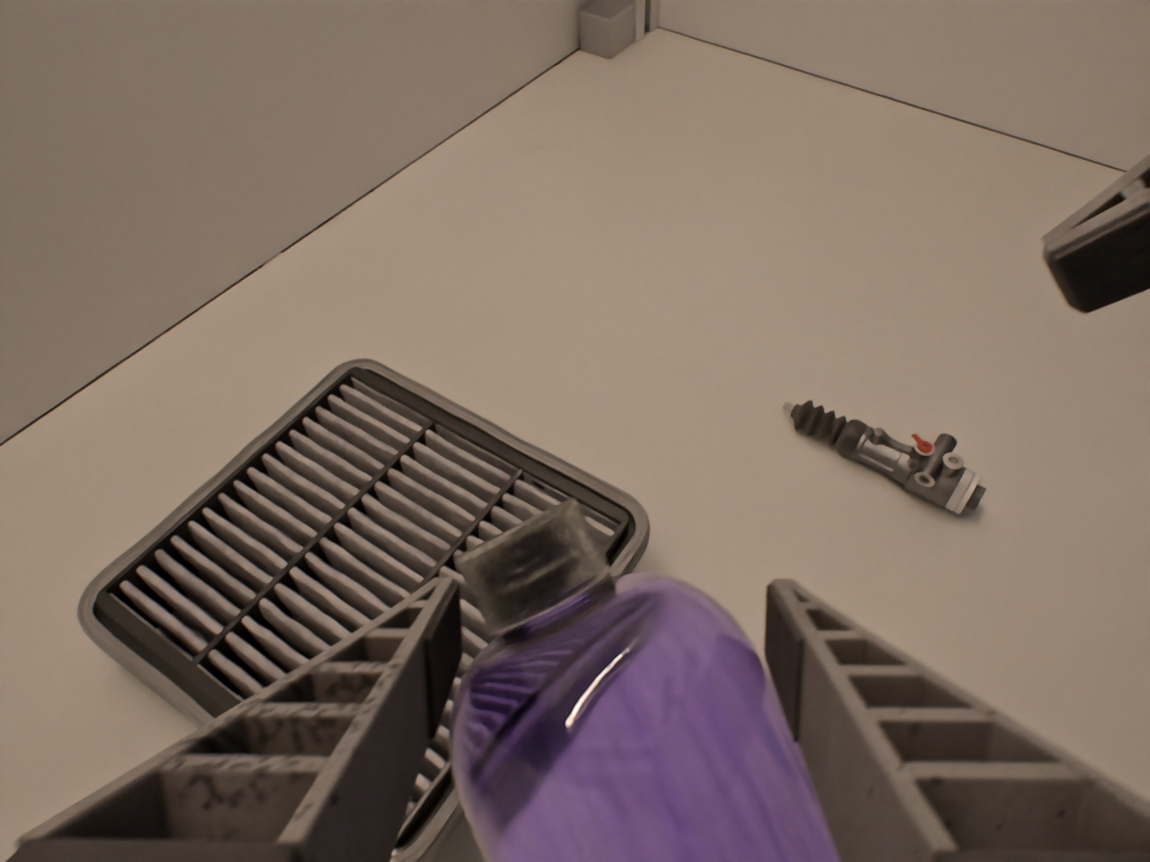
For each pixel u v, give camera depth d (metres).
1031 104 0.606
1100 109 0.580
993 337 0.493
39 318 0.445
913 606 0.383
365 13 0.528
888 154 0.619
